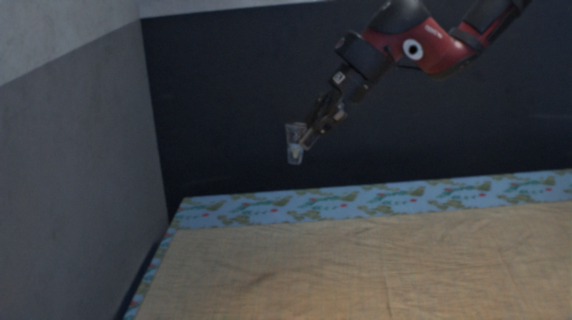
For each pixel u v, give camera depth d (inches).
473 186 77.93
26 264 51.29
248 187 90.84
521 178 78.73
